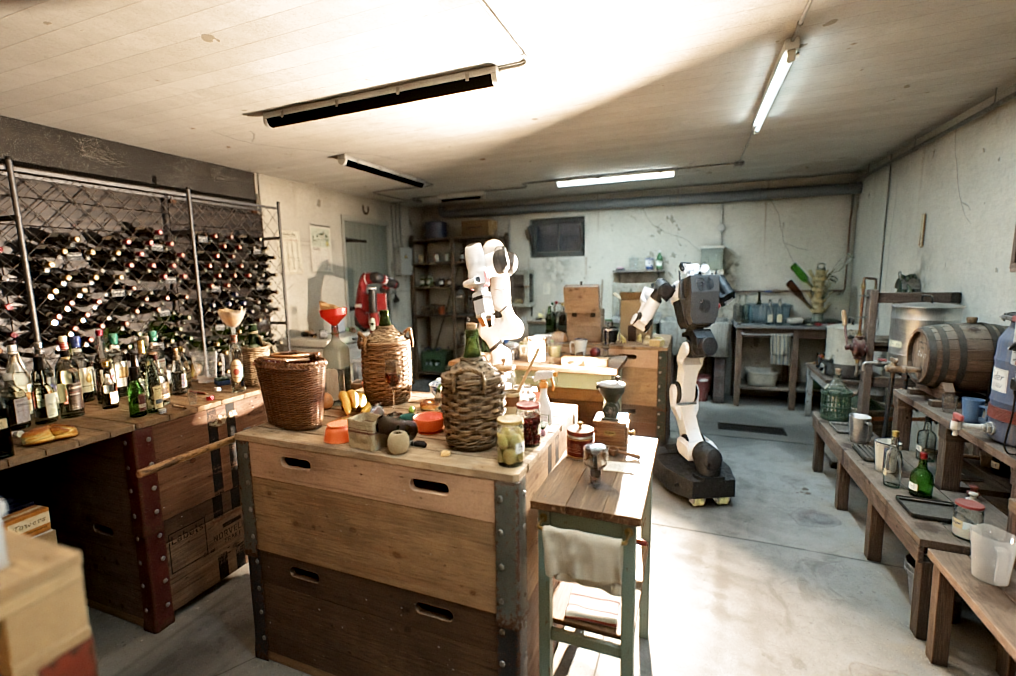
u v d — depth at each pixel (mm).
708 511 3062
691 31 2012
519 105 2857
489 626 1516
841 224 5273
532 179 5147
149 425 2055
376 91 2547
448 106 2845
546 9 1818
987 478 2479
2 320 2858
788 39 2092
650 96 2753
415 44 2069
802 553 2593
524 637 1528
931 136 3639
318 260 5269
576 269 6466
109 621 2212
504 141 3634
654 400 3727
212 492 2341
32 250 2940
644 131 3447
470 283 1990
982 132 3010
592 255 6360
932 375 2531
